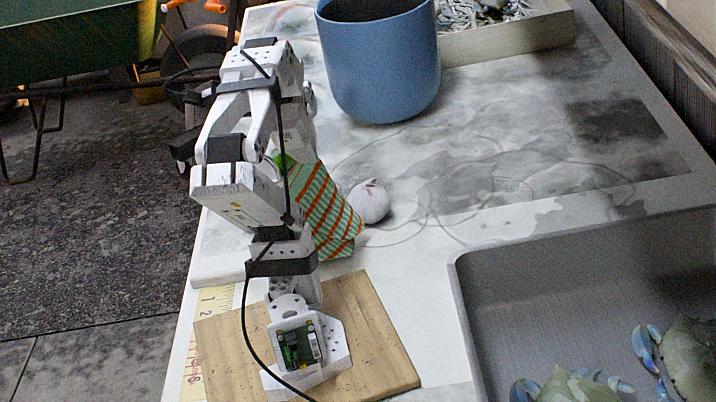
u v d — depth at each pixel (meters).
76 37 3.003
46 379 2.319
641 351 0.772
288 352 0.767
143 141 3.437
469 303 0.864
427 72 1.204
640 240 0.851
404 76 1.185
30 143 3.623
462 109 1.249
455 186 1.081
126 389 2.226
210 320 0.929
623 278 0.867
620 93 1.202
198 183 0.706
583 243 0.851
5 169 3.300
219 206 0.740
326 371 0.816
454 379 0.806
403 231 1.021
